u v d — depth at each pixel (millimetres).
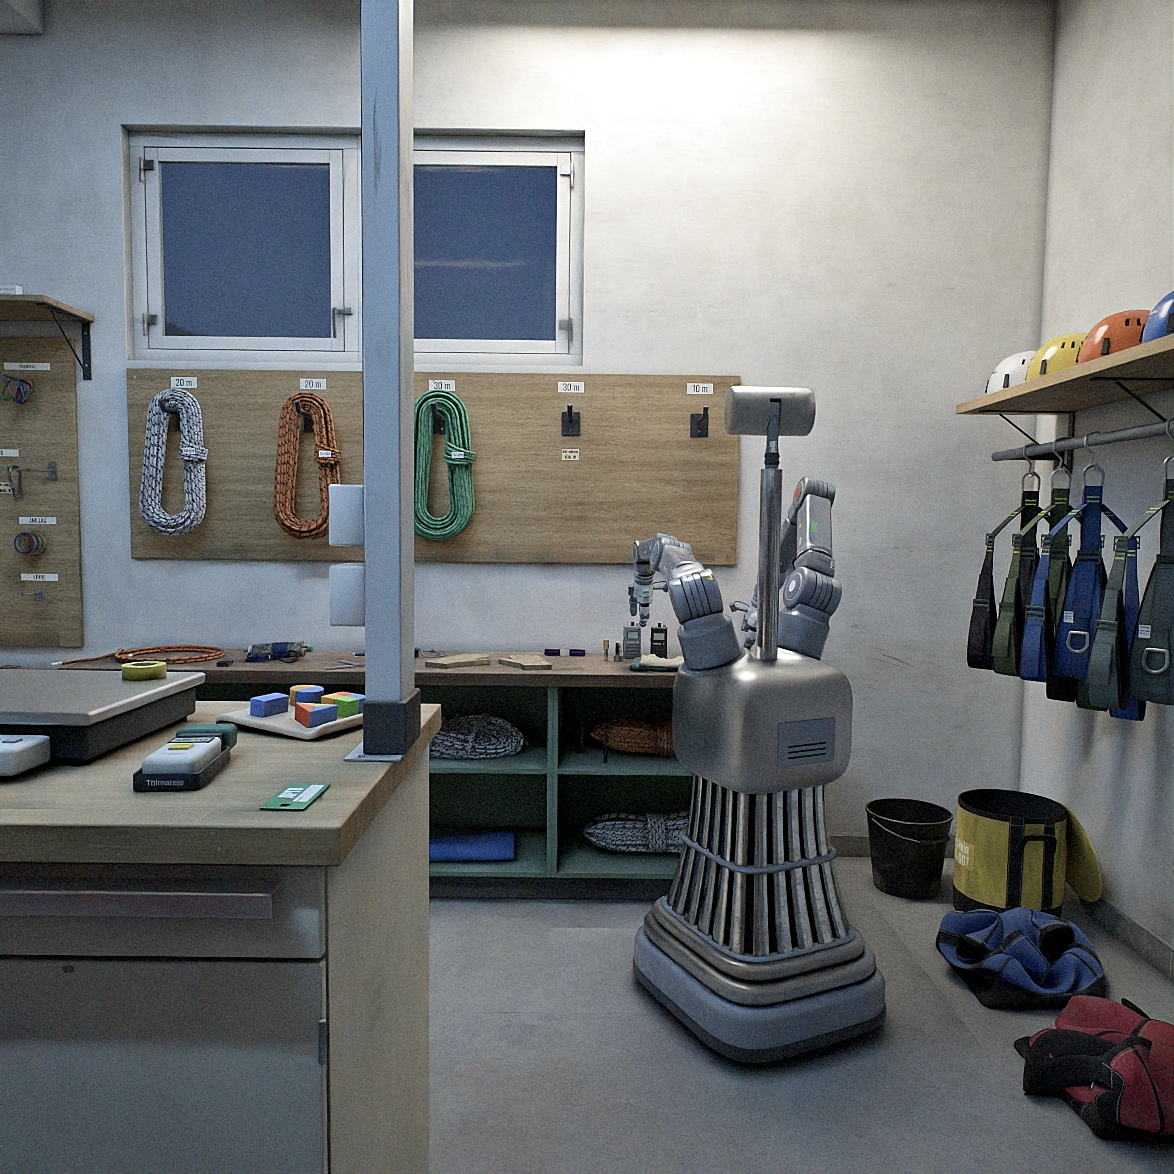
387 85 1080
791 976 2054
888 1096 1921
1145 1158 1740
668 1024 2189
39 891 858
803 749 2076
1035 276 3174
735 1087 1946
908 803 3153
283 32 3113
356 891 1023
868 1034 2156
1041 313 3184
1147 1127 1730
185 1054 905
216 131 3188
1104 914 2746
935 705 3286
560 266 3232
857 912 2842
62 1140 912
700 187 3152
